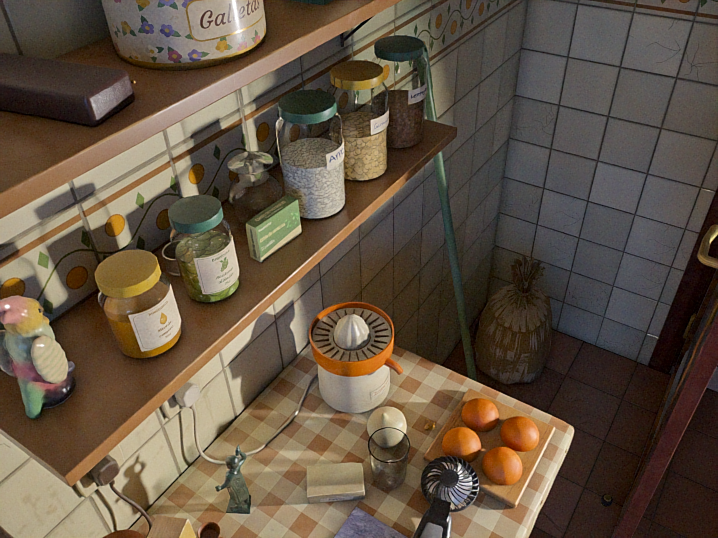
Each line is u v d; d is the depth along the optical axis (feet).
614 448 6.668
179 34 2.022
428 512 3.407
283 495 3.633
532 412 4.028
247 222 2.786
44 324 2.161
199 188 3.077
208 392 3.723
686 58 5.465
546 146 6.670
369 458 3.804
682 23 5.335
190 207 2.501
